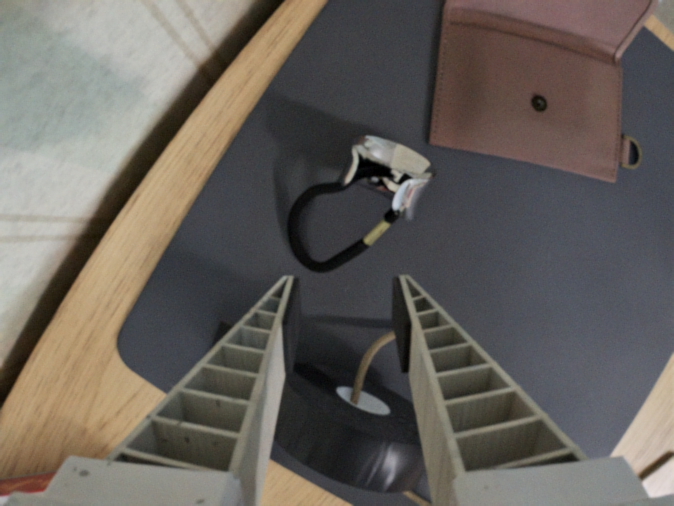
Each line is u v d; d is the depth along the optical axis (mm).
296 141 272
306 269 274
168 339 277
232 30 290
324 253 274
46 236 254
